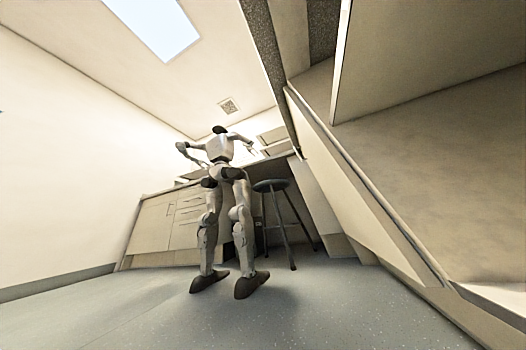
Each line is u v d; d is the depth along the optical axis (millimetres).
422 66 175
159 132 2064
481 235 134
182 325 319
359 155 221
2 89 968
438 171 171
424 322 234
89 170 1197
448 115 196
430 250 143
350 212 321
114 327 351
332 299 333
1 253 745
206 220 645
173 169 2010
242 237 512
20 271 769
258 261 775
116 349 276
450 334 207
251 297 398
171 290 540
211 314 345
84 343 308
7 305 656
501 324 146
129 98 1795
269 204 1421
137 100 1836
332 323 260
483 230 135
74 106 1288
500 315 97
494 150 159
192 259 947
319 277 462
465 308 187
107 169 1313
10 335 387
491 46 163
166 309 402
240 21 1267
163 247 1030
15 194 850
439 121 197
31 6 1035
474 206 145
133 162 1552
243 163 1869
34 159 966
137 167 1568
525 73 183
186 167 2264
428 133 196
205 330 292
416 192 170
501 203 138
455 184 159
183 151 946
